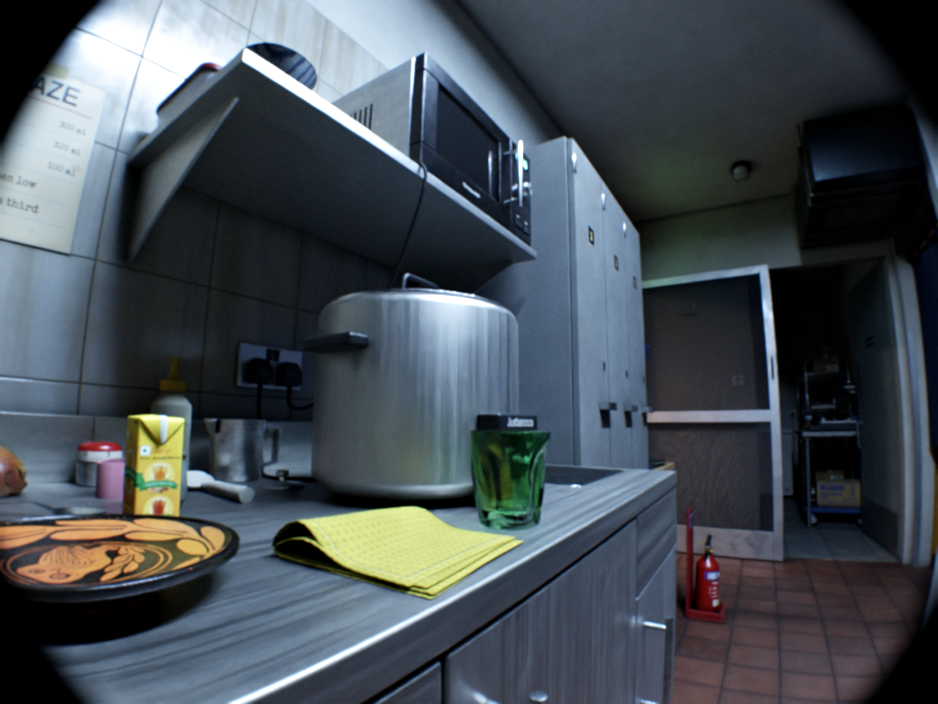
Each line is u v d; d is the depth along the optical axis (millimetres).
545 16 1731
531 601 350
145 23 711
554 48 1907
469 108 962
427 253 1148
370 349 545
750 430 3017
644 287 3519
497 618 310
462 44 1669
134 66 703
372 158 725
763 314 3048
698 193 3168
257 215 922
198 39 806
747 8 1590
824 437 4485
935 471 2362
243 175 764
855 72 1821
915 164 1837
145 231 665
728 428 3096
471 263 1219
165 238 761
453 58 1608
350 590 271
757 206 3200
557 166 1257
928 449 2411
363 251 1137
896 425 2719
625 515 585
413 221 776
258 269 920
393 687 221
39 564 214
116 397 682
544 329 1223
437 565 308
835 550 2948
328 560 321
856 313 3471
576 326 1178
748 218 3229
